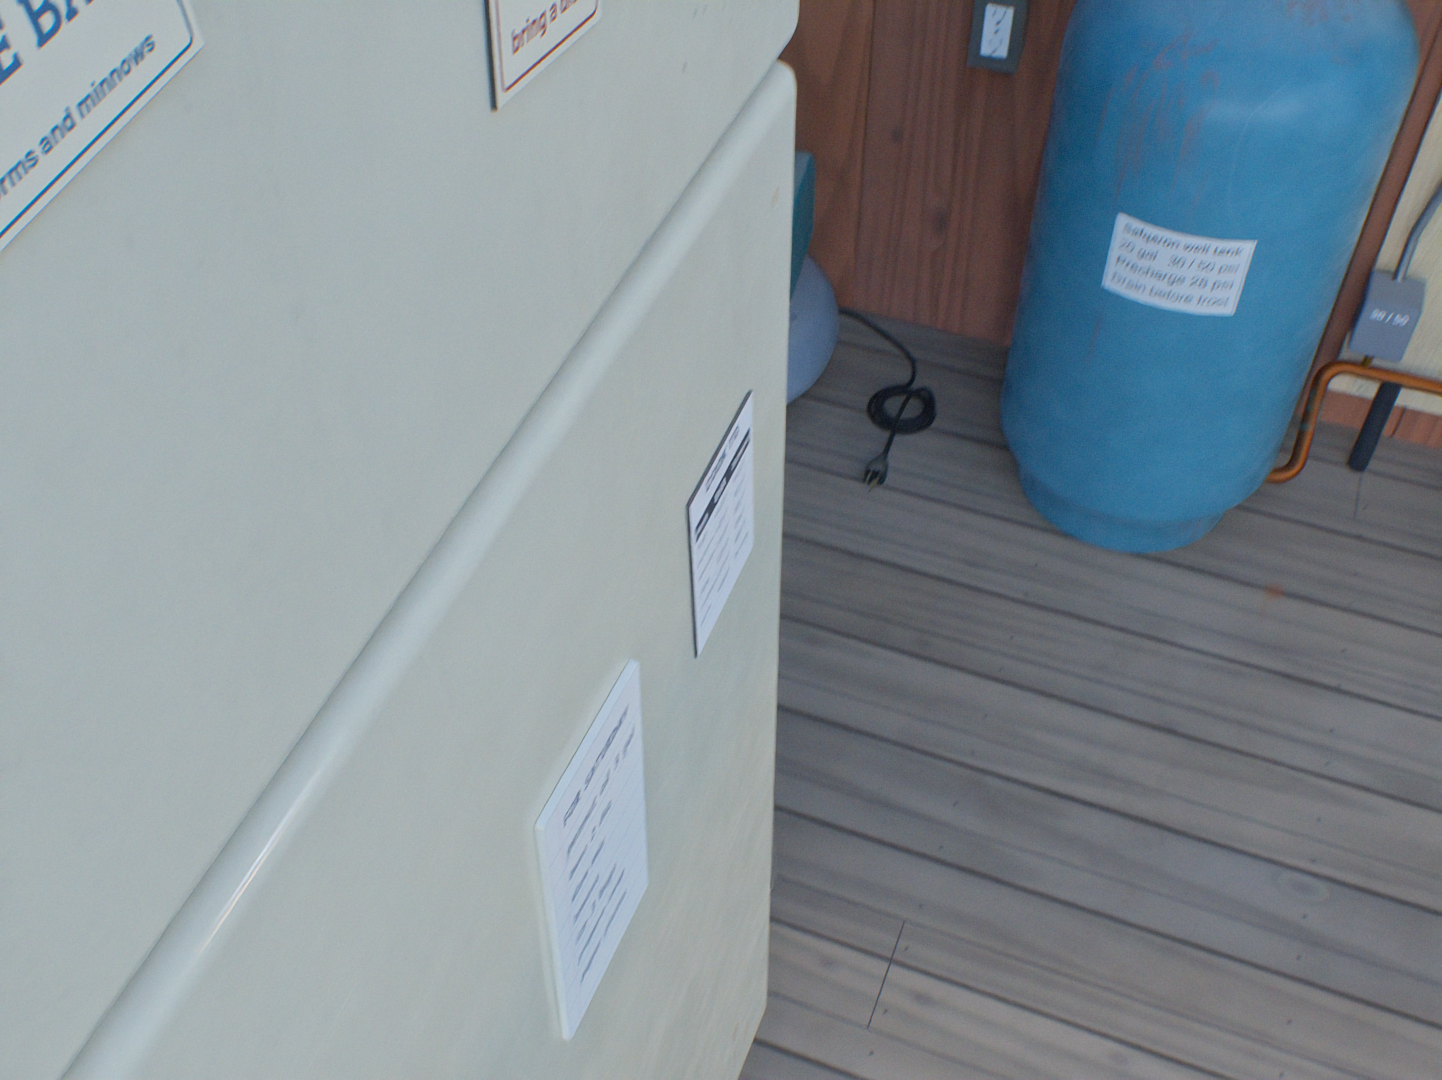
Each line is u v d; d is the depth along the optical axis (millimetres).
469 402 495
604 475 637
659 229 652
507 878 659
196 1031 437
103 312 317
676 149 613
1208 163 1574
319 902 490
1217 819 1783
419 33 405
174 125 323
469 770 583
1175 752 1847
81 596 336
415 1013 599
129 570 349
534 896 702
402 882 550
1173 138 1572
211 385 360
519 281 506
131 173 314
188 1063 438
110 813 368
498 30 440
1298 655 1946
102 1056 406
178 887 407
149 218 323
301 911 480
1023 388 1972
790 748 1856
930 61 2064
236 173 347
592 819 738
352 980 532
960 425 2243
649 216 605
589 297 568
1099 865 1743
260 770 431
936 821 1784
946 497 2143
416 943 579
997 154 2126
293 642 429
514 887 672
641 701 784
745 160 705
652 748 829
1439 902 1707
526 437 567
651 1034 1029
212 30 326
